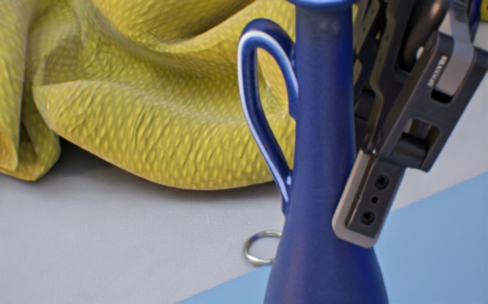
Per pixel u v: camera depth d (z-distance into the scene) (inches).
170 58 37.71
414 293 32.46
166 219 34.95
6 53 36.40
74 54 39.05
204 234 34.46
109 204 35.48
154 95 38.28
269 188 35.68
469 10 23.49
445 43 22.62
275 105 36.95
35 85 36.66
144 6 37.69
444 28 23.33
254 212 35.01
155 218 34.99
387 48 24.30
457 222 34.25
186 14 38.21
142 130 35.33
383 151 23.78
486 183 35.32
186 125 35.52
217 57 37.54
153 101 35.93
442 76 22.86
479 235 33.86
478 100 38.12
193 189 35.78
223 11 39.12
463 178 35.66
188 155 35.13
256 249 33.97
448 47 22.62
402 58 24.40
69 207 35.45
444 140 23.61
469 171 35.86
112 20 37.88
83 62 39.15
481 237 33.81
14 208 35.52
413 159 23.88
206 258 33.80
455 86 22.97
